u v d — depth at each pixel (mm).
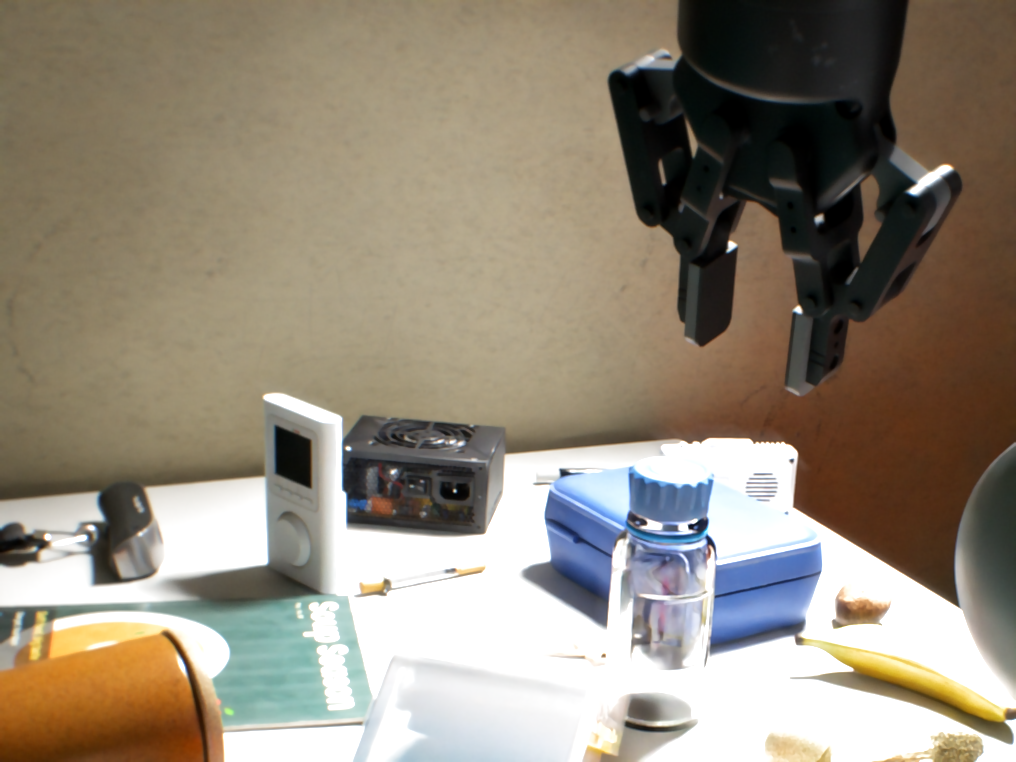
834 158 592
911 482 1972
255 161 1475
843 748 1161
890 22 563
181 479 1545
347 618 1280
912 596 1422
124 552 1305
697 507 1110
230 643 1224
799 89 562
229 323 1515
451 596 1343
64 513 1436
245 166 1472
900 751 1120
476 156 1571
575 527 1359
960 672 1219
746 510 1356
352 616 1284
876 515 1964
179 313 1490
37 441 1470
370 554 1408
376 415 1615
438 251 1587
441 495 1454
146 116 1418
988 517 495
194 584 1323
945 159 1832
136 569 1316
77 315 1448
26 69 1360
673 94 627
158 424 1516
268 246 1507
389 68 1503
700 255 658
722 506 1360
